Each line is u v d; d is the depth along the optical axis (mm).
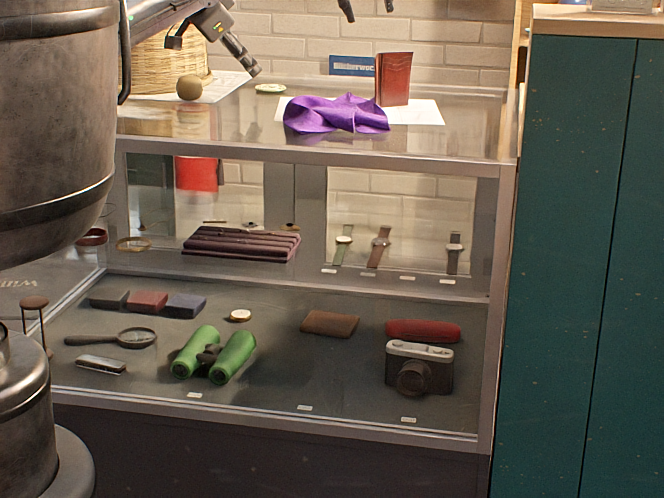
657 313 1472
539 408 1564
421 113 1720
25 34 826
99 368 1839
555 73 1377
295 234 1792
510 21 3245
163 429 1728
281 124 2134
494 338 1537
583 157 1410
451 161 1451
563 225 1451
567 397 1548
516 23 2897
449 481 1650
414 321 1991
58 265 3457
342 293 2219
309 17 3371
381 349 1954
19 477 1065
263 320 2077
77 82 892
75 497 1102
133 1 1455
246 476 1729
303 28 3388
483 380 1567
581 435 1567
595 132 1395
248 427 1687
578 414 1555
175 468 1753
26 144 861
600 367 1521
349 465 1678
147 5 1451
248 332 1898
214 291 2223
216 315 2097
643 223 1429
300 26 3387
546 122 1403
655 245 1437
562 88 1382
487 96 1983
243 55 1718
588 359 1518
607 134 1392
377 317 2102
